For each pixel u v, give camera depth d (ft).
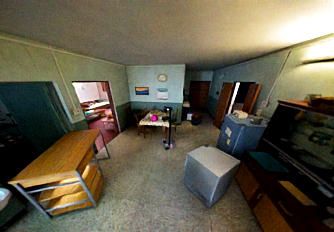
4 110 6.861
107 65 8.640
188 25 3.098
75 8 2.385
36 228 4.064
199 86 18.528
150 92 12.109
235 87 10.298
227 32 3.536
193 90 18.974
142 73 11.309
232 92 10.417
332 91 3.393
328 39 3.559
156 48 5.375
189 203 4.917
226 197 5.177
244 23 2.972
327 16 2.628
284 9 2.379
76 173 3.677
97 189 5.351
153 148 8.850
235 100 18.371
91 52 6.240
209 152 4.982
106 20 2.861
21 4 2.267
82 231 3.991
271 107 5.643
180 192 5.396
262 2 2.169
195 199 5.083
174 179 6.100
